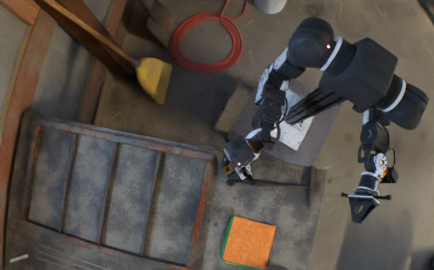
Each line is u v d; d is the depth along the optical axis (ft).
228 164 2.864
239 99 5.881
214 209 2.914
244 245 2.847
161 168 2.960
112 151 2.914
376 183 2.297
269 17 6.093
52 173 2.948
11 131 2.938
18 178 2.939
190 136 5.797
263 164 2.966
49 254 2.843
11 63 2.831
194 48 6.004
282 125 4.227
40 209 2.901
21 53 2.889
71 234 2.874
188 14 6.096
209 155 2.894
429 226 5.563
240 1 6.136
